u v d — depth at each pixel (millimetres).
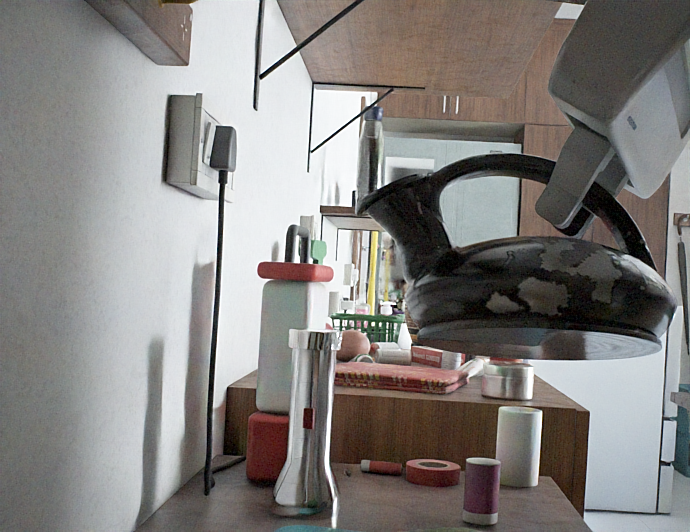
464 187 5799
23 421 543
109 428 712
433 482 1035
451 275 430
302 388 877
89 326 653
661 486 4336
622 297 412
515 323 414
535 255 417
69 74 586
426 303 446
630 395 4357
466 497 878
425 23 1511
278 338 1011
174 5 719
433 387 1252
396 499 964
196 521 832
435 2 1394
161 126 815
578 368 4380
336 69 1882
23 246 530
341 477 1057
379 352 1575
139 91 742
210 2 978
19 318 530
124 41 694
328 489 873
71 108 593
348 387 1273
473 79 1900
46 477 584
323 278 1043
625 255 433
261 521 846
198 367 1025
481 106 5783
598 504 4359
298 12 1488
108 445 712
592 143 450
